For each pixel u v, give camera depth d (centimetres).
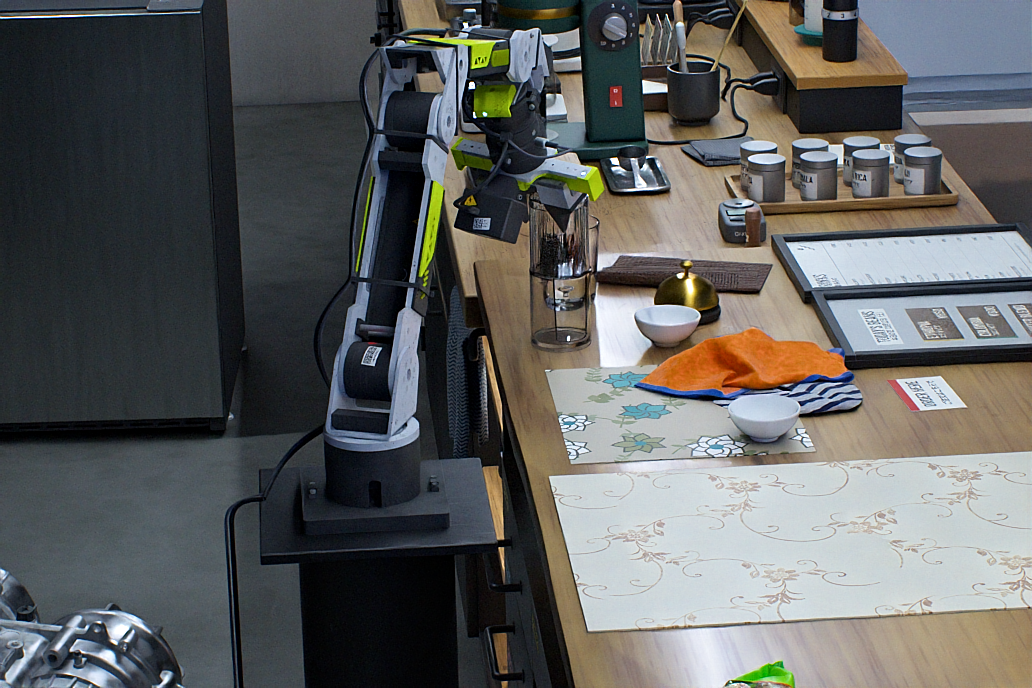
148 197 567.8
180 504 553.0
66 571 524.7
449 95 299.5
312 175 760.9
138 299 574.5
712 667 263.1
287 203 737.5
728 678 261.0
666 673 262.2
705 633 269.9
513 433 320.3
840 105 448.1
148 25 556.8
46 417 582.1
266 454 576.2
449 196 421.7
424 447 577.8
